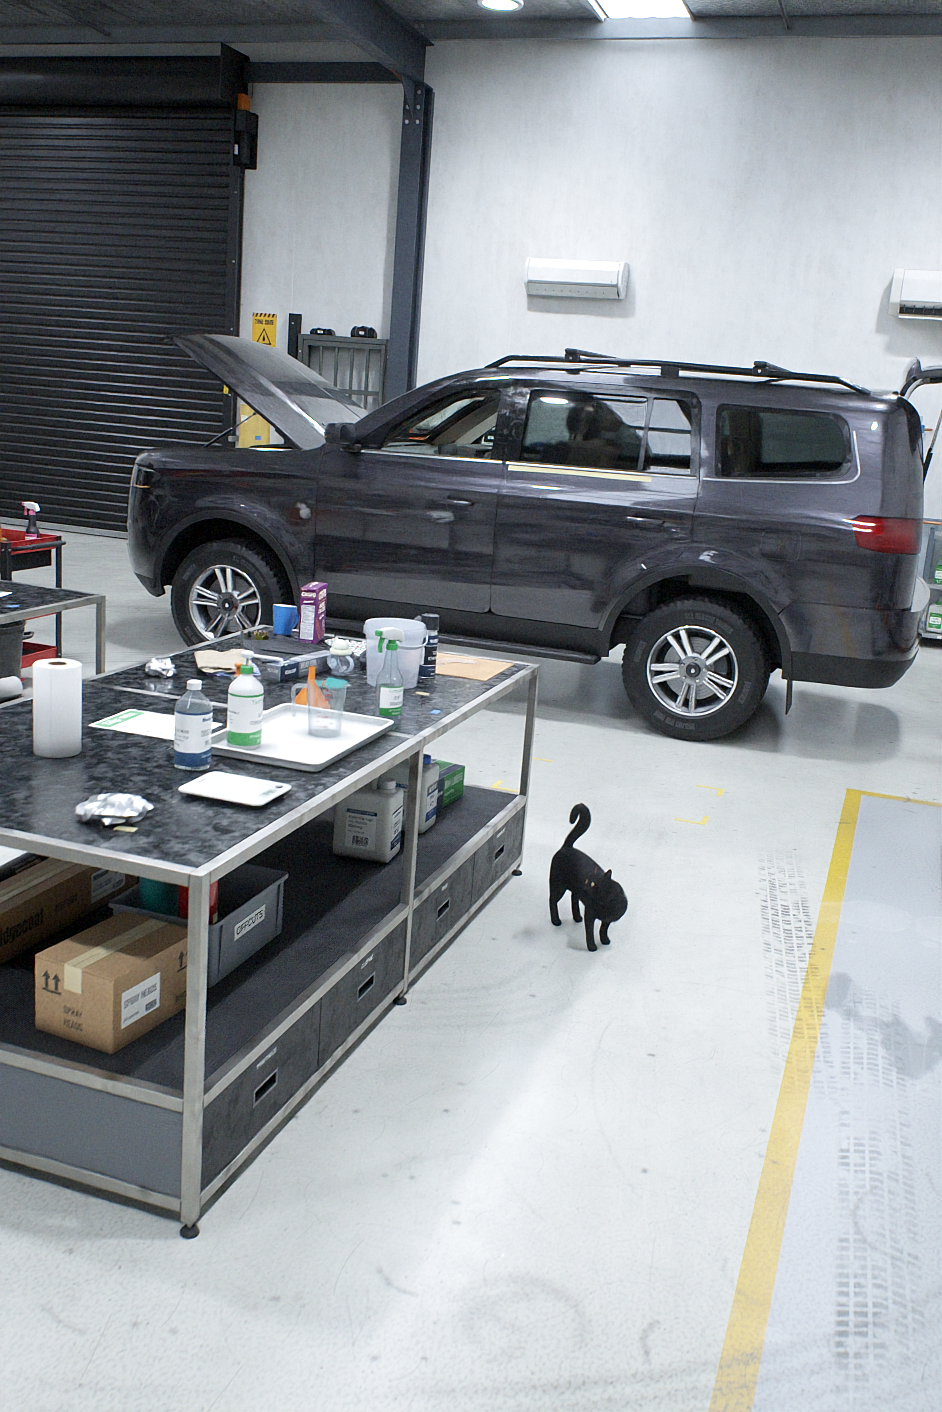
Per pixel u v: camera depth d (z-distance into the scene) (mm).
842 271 10672
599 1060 3602
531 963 4179
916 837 5746
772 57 10526
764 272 10871
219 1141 2800
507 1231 2839
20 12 11890
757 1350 2539
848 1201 3044
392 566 7398
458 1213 2888
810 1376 2481
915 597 7213
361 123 11743
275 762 3282
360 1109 3269
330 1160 3047
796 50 10458
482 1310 2590
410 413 7303
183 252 12494
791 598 6706
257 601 7773
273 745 3454
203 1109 2696
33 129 12758
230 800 2954
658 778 6339
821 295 10761
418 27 11238
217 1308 2539
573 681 8339
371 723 3727
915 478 6585
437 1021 3751
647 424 6896
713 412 6798
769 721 7675
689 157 10885
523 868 5005
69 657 7921
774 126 10623
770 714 7854
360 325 12126
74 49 12520
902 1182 3136
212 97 11740
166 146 12334
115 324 12888
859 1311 2669
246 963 3305
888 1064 3705
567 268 11178
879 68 10288
